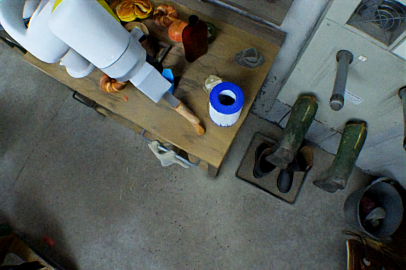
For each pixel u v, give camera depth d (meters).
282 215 1.611
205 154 0.867
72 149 1.778
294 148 0.894
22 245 1.441
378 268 0.846
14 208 1.673
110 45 0.352
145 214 1.645
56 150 1.780
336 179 0.859
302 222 1.592
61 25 0.303
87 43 0.334
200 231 1.605
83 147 1.779
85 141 1.790
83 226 1.632
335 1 0.560
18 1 0.386
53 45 0.364
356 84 0.787
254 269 1.527
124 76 0.402
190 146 0.876
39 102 1.890
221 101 0.866
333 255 1.522
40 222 1.643
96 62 0.369
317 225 1.581
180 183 1.691
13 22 0.352
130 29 0.887
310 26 0.813
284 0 0.718
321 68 0.820
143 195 1.678
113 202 1.671
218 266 1.541
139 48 0.395
